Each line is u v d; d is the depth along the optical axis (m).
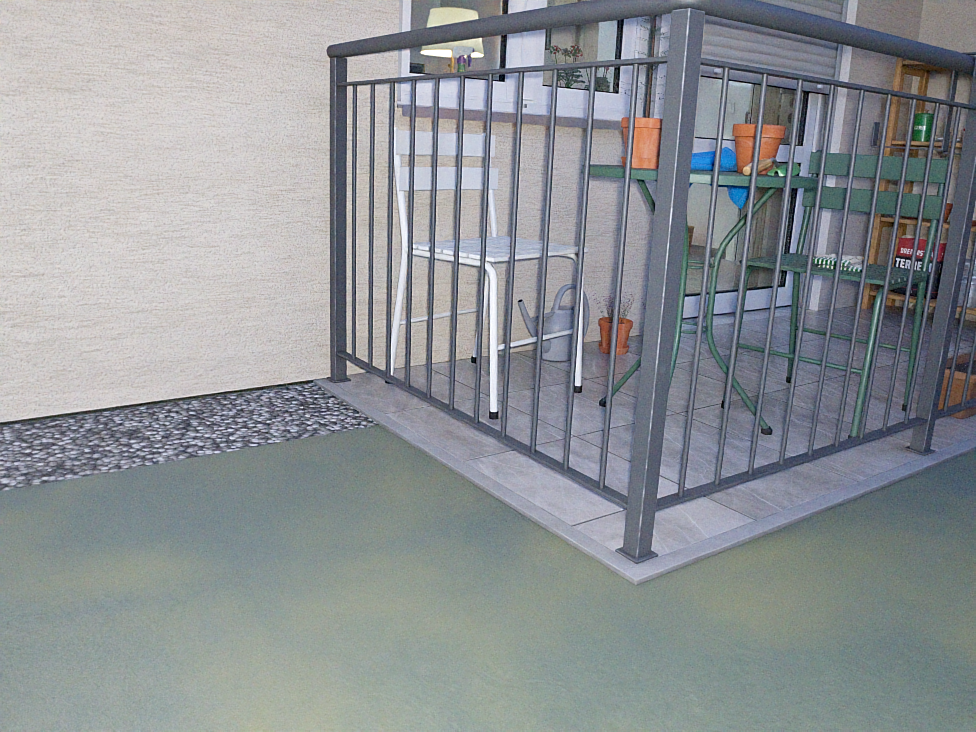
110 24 2.018
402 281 2.464
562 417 2.335
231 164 2.283
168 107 2.149
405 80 2.045
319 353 2.584
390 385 2.566
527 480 1.885
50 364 2.128
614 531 1.650
